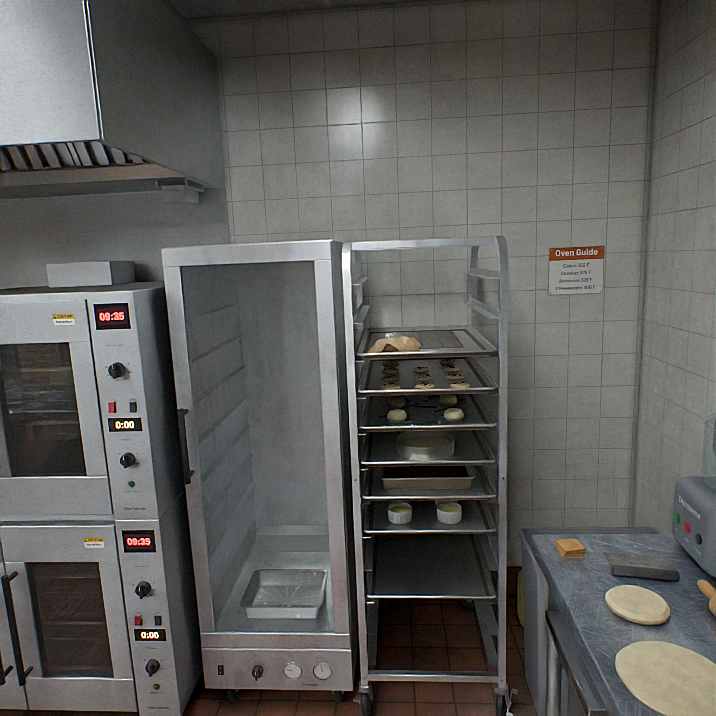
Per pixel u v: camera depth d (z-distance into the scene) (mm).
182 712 1924
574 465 2625
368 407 2148
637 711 957
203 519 1941
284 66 2399
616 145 2362
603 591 1295
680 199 2129
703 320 1996
